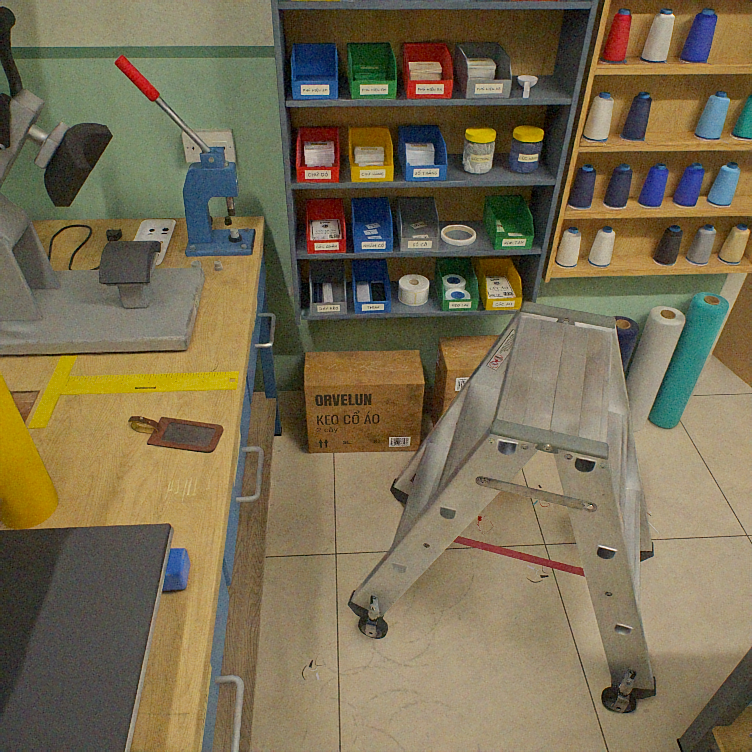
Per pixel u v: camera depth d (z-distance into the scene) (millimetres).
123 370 1267
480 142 1546
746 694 1265
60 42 1487
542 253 1717
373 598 1630
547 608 1751
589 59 1499
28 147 1634
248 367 1371
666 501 2026
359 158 1630
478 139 1543
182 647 853
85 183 1702
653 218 1858
